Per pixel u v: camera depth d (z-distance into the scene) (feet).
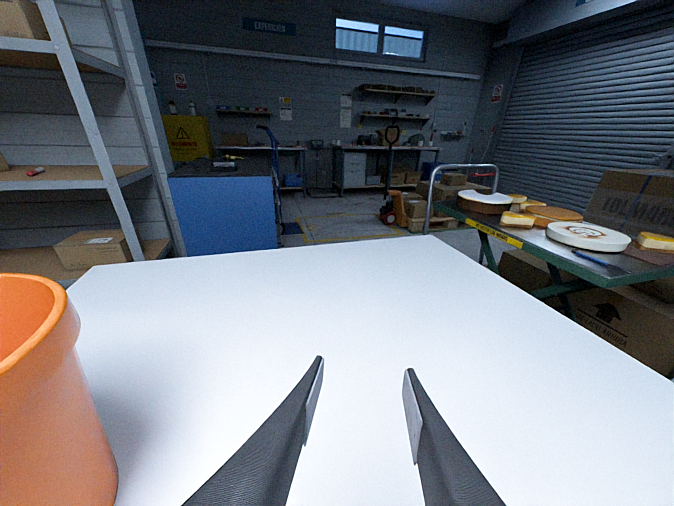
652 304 3.972
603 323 4.449
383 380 1.598
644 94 9.915
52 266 3.745
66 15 3.320
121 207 3.210
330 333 1.949
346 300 2.331
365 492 1.102
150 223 4.667
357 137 16.447
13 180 2.872
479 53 16.191
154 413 1.372
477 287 2.599
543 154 13.719
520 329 2.057
